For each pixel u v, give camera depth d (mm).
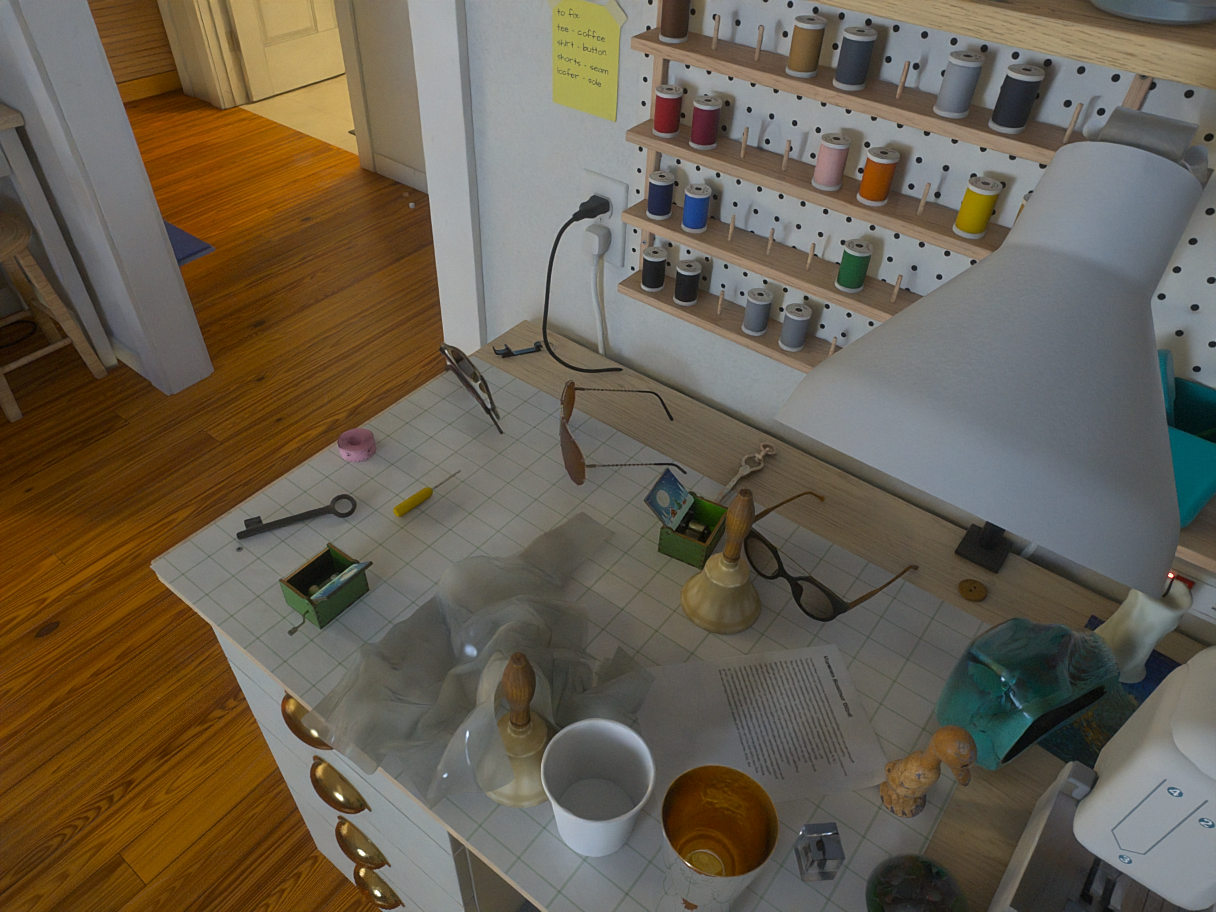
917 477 252
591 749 697
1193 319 699
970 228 727
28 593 1917
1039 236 284
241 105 4050
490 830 696
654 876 672
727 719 775
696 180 929
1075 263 274
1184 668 508
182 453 2268
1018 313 268
